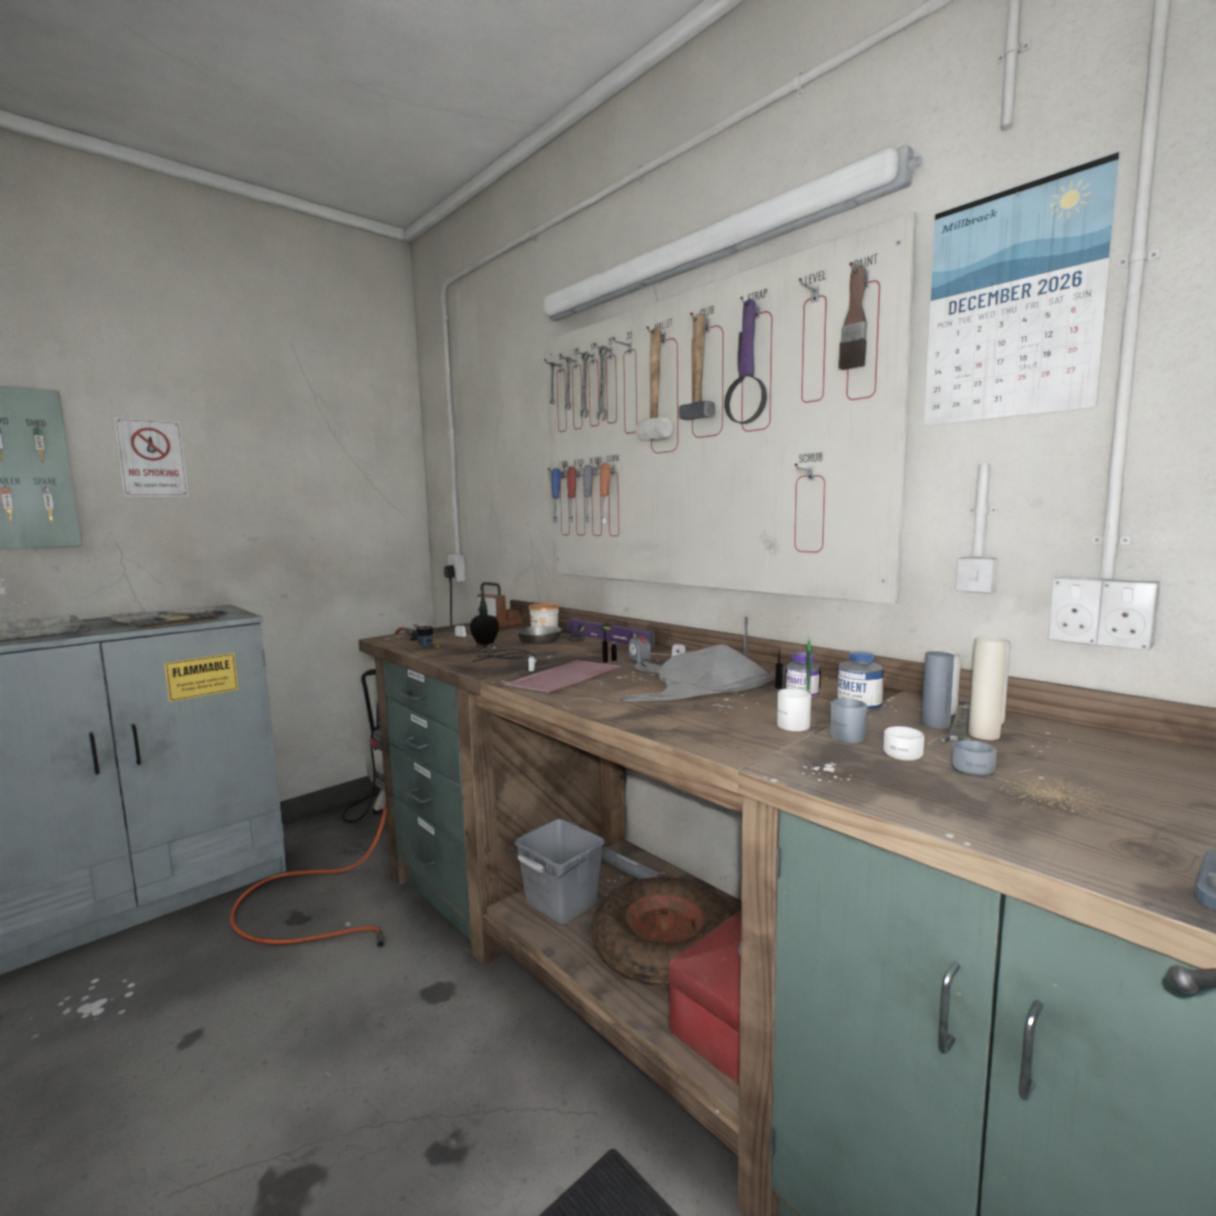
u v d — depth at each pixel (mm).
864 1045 965
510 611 2440
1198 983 545
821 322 1480
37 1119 1421
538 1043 1596
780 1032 1082
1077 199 1134
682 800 2041
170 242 2319
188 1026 1673
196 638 2108
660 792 2112
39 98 1930
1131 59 1065
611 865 2066
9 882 1850
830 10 1416
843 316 1440
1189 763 1021
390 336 2894
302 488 2703
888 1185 963
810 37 1455
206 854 2197
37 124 2029
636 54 1779
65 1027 1678
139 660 2009
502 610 2325
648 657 1761
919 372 1366
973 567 1305
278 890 2276
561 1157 1313
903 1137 935
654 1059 1355
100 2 1578
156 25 1655
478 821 1813
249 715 2239
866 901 935
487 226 2458
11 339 2064
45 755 1877
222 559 2528
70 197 2127
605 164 1967
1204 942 626
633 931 1624
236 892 2269
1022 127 1184
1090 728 1188
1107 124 1096
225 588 2545
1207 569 1068
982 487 1284
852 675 1311
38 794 1875
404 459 2994
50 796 1894
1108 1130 741
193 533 2454
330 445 2763
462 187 2483
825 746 1126
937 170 1296
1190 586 1087
